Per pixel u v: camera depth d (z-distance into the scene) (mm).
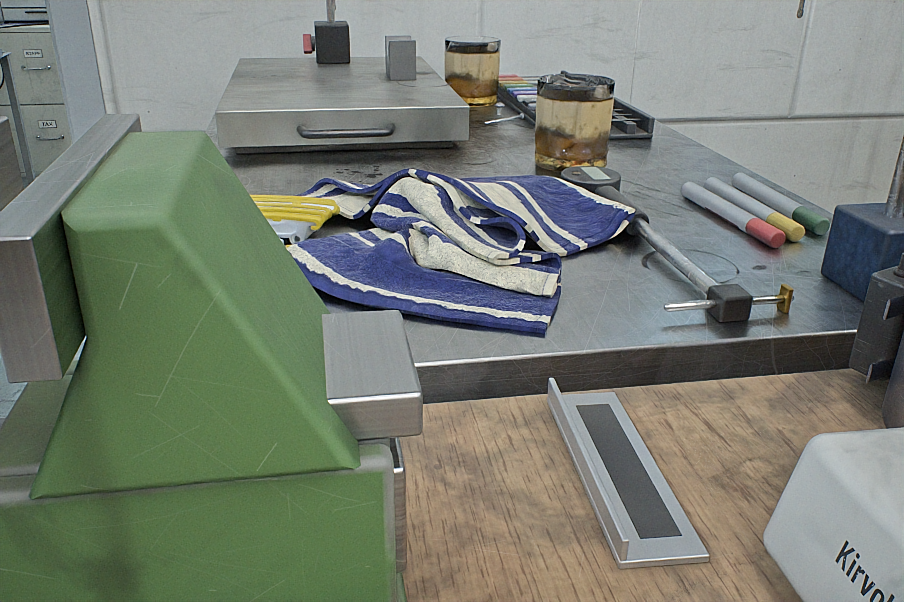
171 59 1258
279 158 873
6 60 2979
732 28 1395
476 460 377
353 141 886
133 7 1218
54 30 1212
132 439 207
